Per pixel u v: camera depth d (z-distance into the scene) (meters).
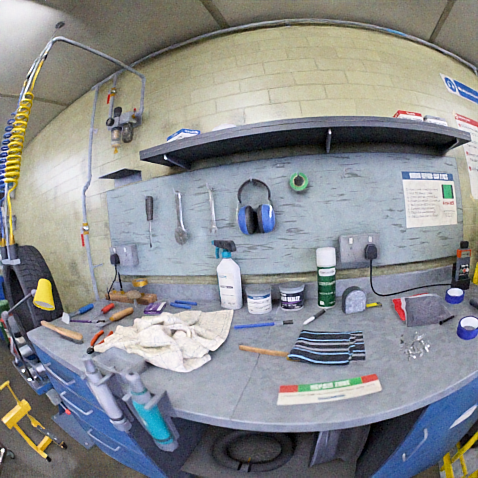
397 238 0.783
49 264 1.402
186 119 0.972
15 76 0.460
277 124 0.675
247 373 0.482
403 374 0.336
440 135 0.530
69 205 1.246
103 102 1.099
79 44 0.465
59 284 1.384
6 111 0.707
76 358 0.501
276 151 0.891
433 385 0.250
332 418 0.292
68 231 1.273
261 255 0.937
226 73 0.896
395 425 0.349
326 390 0.375
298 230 0.888
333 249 0.766
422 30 0.424
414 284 0.771
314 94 0.815
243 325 0.725
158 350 0.526
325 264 0.765
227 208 0.951
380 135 0.677
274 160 0.880
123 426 0.365
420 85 0.643
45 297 0.630
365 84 0.742
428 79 0.612
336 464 0.540
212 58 0.901
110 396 0.369
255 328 0.711
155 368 0.509
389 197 0.775
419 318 0.511
